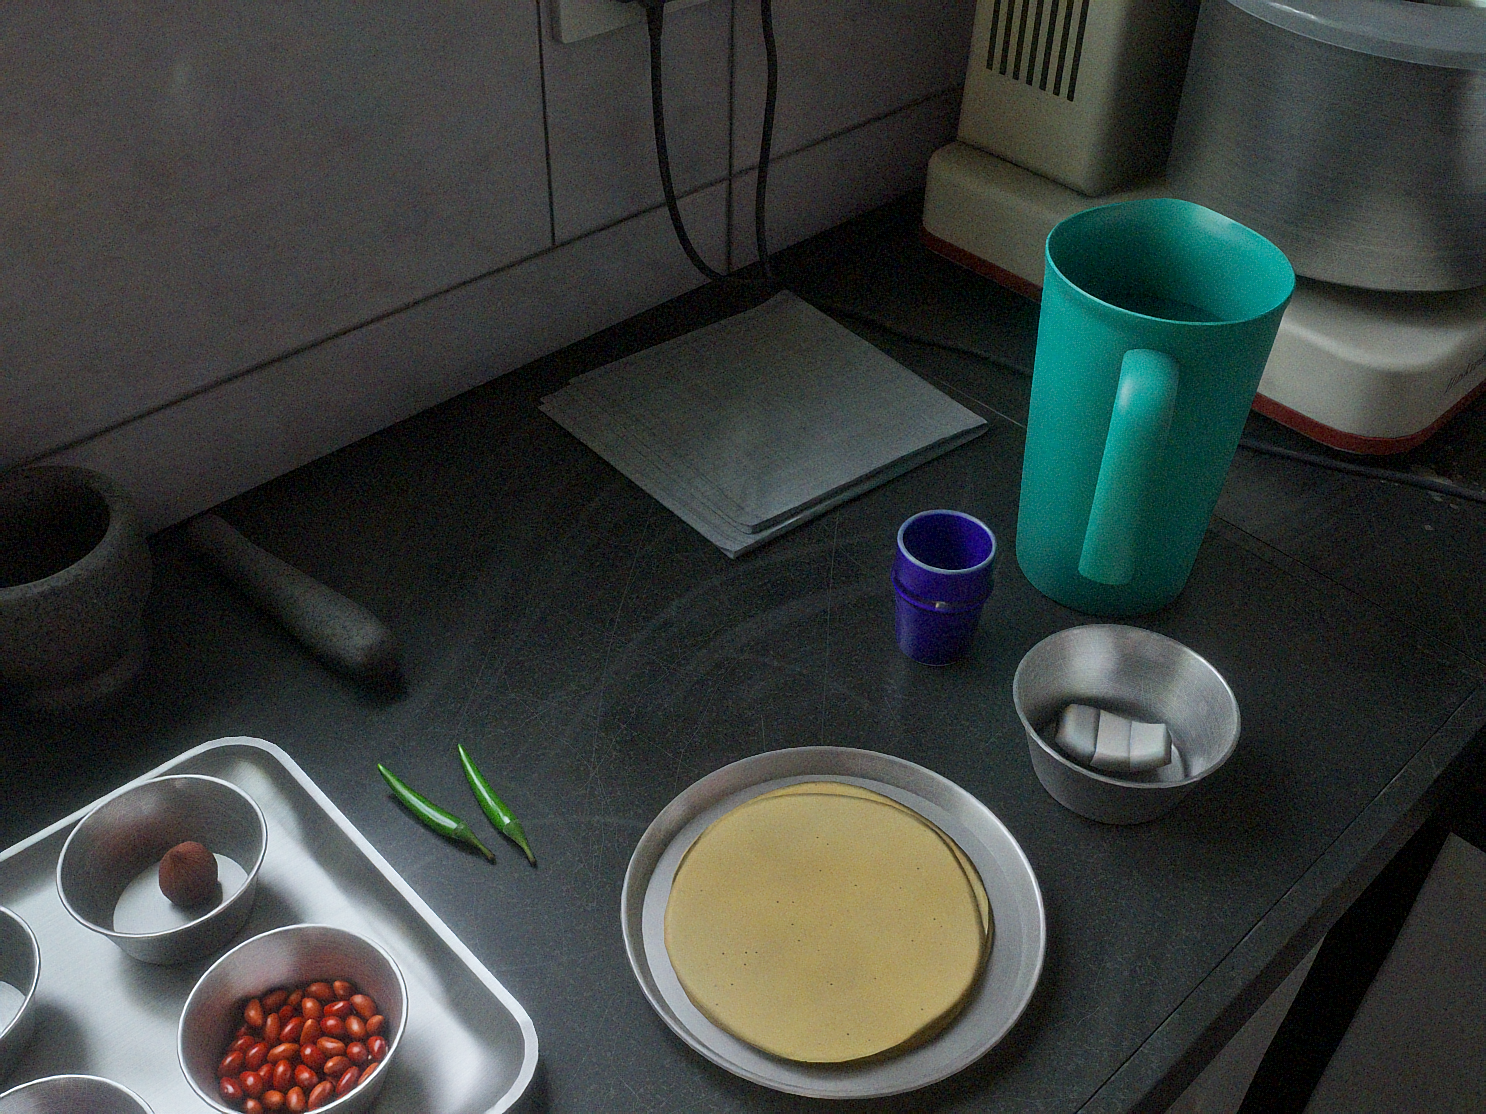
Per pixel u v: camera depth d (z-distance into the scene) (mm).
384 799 713
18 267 723
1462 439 968
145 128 734
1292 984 946
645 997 632
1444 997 950
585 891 674
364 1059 582
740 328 1042
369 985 604
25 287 731
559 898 671
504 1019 606
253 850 655
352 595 825
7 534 753
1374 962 1617
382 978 596
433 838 695
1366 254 884
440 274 916
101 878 646
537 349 1007
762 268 1080
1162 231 787
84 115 709
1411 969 961
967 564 791
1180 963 651
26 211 712
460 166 885
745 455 926
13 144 691
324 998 606
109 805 649
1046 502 797
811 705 768
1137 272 801
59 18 677
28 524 757
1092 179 1027
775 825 695
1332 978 1600
